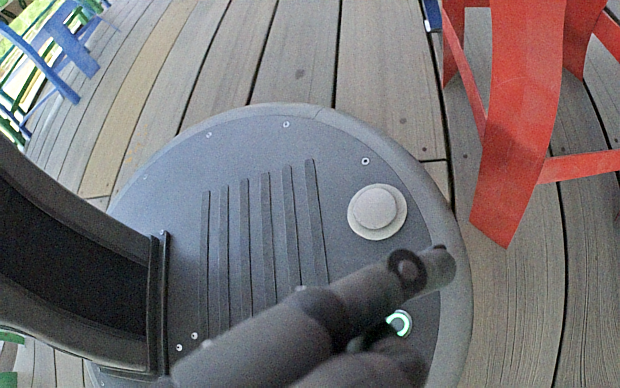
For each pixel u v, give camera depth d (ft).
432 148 1.749
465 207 1.559
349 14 2.462
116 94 3.380
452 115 1.784
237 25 2.970
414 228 0.875
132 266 0.998
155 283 1.064
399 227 0.885
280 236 1.008
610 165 0.810
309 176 1.053
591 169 0.863
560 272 1.230
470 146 1.673
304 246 0.967
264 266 0.980
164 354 0.956
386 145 1.012
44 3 97.804
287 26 2.671
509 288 1.323
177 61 3.094
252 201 1.097
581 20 1.078
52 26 3.050
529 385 1.053
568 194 1.348
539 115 0.789
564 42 1.349
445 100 1.839
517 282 1.317
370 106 2.006
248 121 1.259
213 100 2.569
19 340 2.392
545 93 0.714
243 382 0.223
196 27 3.294
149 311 0.996
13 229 0.570
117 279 0.921
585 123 1.411
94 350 0.736
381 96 2.008
